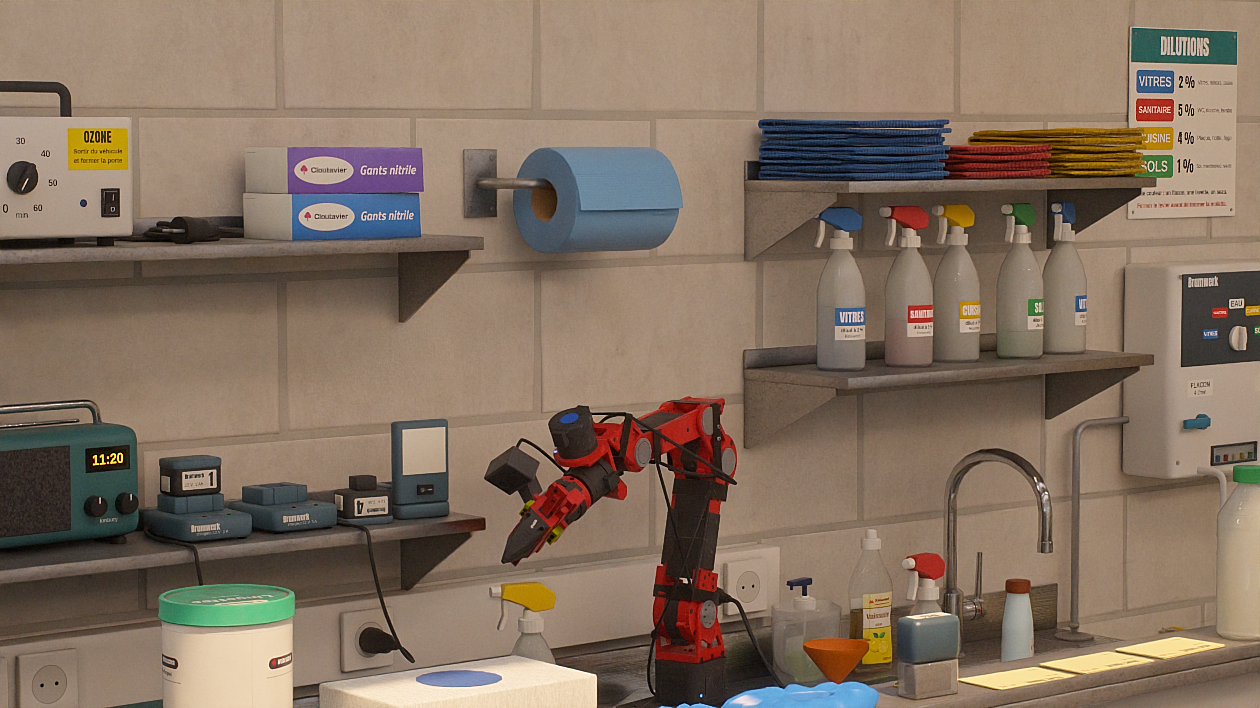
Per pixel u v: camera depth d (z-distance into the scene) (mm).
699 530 4094
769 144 4368
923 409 4690
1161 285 4915
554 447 4186
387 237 3782
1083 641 4781
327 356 3915
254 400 3841
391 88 3957
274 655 2105
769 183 4348
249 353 3832
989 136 4653
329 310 3913
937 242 4508
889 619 4507
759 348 4443
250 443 3843
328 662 3887
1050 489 4904
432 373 4033
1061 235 4691
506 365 4119
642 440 3922
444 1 4008
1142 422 4963
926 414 4695
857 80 4547
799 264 4488
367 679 2277
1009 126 4785
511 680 2272
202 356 3784
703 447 4107
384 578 4000
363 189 3749
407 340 4002
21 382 3612
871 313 4598
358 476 3791
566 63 4158
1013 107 4789
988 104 4748
